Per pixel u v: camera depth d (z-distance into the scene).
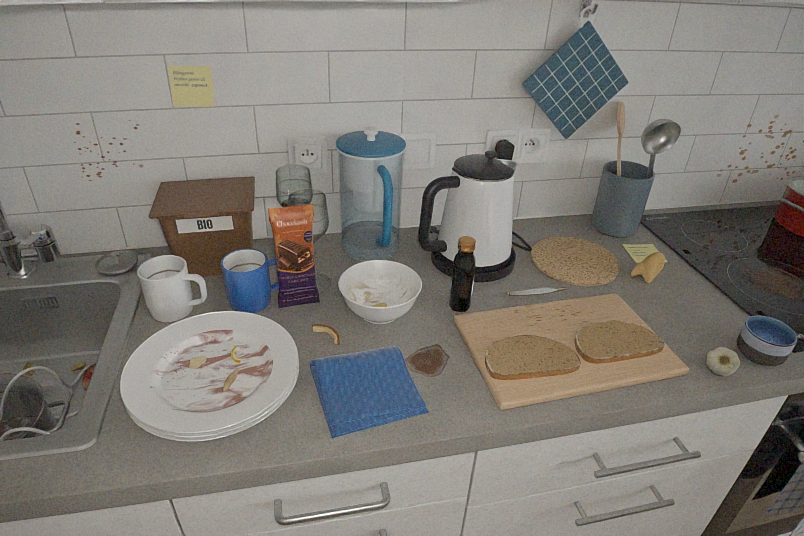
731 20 1.164
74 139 1.009
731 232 1.301
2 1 0.608
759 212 1.401
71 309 1.063
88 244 1.128
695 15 1.140
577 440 0.869
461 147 1.194
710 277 1.127
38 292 1.030
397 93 1.097
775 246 1.250
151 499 0.699
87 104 0.981
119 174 1.063
